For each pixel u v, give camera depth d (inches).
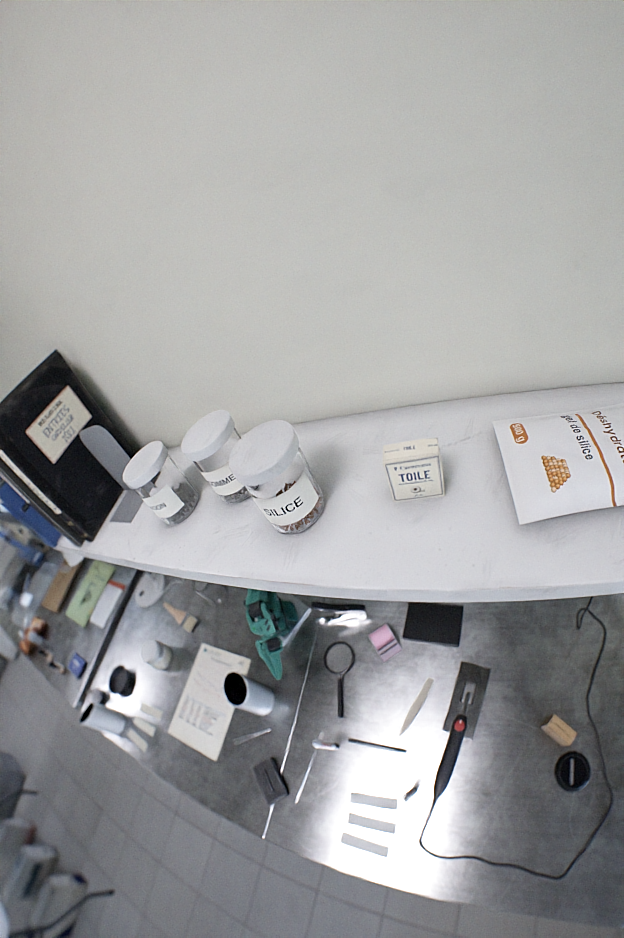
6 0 5.87
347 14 6.73
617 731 16.26
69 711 76.97
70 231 15.39
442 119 8.83
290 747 26.89
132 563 20.47
